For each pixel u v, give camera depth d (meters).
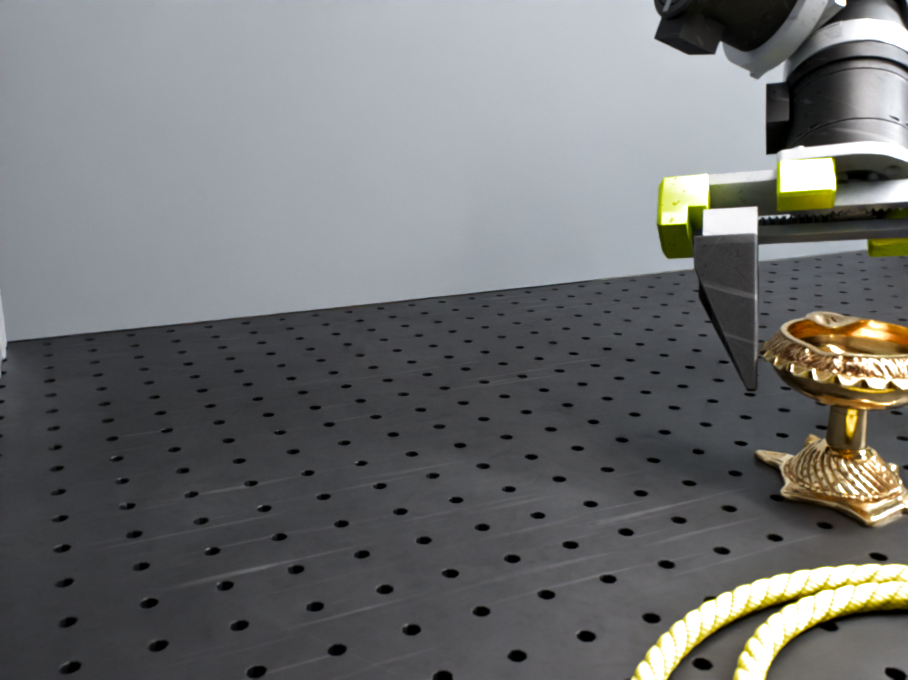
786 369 0.375
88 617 0.306
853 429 0.388
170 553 0.345
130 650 0.289
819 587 0.315
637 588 0.322
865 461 0.387
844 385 0.356
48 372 0.542
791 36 0.415
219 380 0.529
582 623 0.302
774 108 0.432
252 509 0.378
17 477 0.408
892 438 0.451
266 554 0.343
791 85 0.432
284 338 0.609
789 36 0.415
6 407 0.489
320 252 0.669
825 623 0.305
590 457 0.427
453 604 0.312
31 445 0.441
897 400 0.360
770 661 0.276
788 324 0.400
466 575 0.329
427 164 0.687
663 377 0.536
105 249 0.609
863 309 0.682
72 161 0.589
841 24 0.419
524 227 0.733
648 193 0.774
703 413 0.481
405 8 0.654
